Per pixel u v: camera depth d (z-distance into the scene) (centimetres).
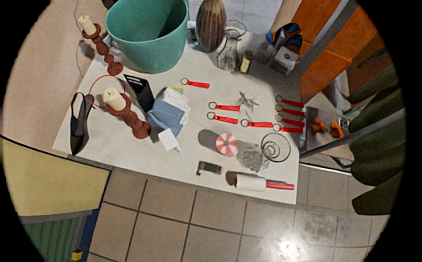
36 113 63.3
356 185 140.5
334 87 170.4
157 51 59.4
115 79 76.9
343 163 145.7
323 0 74.3
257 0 206.8
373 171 60.5
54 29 61.0
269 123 71.4
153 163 66.2
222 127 71.6
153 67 68.2
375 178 61.4
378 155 61.2
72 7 66.0
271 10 201.8
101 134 69.0
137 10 68.8
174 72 78.8
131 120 55.6
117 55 81.0
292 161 68.2
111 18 60.7
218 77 78.8
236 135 70.7
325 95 166.8
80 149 65.4
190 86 76.9
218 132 70.8
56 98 72.4
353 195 137.8
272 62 81.9
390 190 49.5
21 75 52.1
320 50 76.2
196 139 69.6
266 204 134.5
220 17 63.8
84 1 71.5
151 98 70.2
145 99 66.0
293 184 65.5
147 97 66.7
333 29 64.4
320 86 128.7
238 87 77.5
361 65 126.7
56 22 60.7
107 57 69.7
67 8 63.5
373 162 62.2
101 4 83.6
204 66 80.3
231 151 57.5
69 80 77.6
